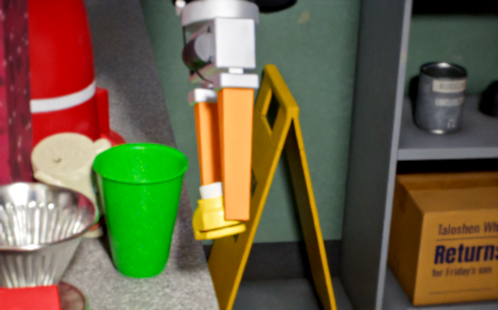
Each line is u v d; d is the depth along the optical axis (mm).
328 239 2857
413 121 2559
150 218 976
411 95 2720
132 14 1785
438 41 2682
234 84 871
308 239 2669
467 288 2602
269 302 2775
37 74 1138
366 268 2627
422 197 2567
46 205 952
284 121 2338
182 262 1043
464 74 2474
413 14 2642
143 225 979
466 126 2547
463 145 2440
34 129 1160
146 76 1514
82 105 1186
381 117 2463
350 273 2779
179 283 1007
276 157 2356
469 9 2662
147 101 1427
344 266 2838
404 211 2622
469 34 2689
